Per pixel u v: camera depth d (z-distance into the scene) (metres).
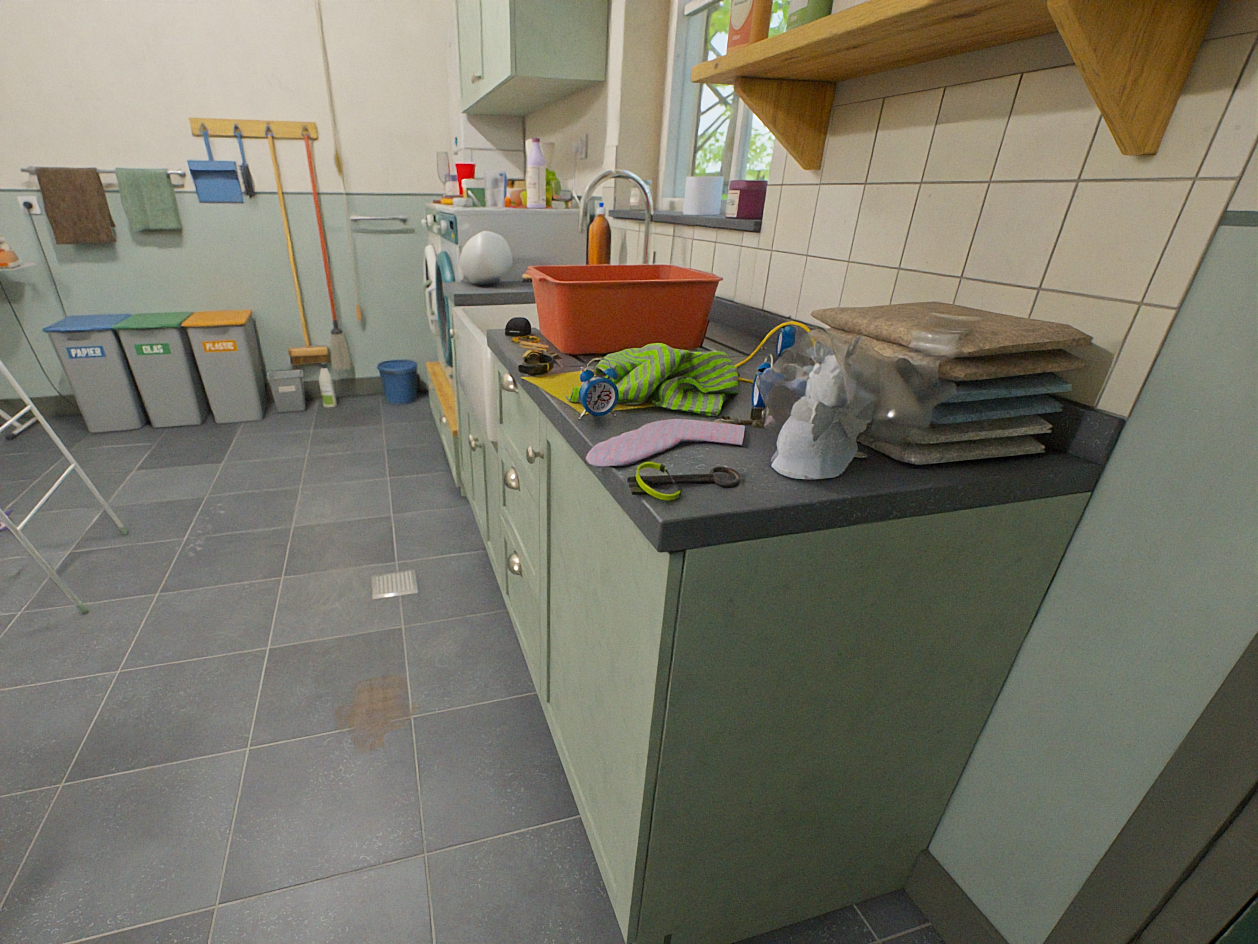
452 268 2.707
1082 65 0.654
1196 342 0.703
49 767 1.475
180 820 1.354
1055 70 0.802
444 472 3.051
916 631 0.858
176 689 1.709
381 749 1.532
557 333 1.318
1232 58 0.641
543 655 1.425
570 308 1.247
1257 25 0.626
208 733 1.572
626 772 0.949
